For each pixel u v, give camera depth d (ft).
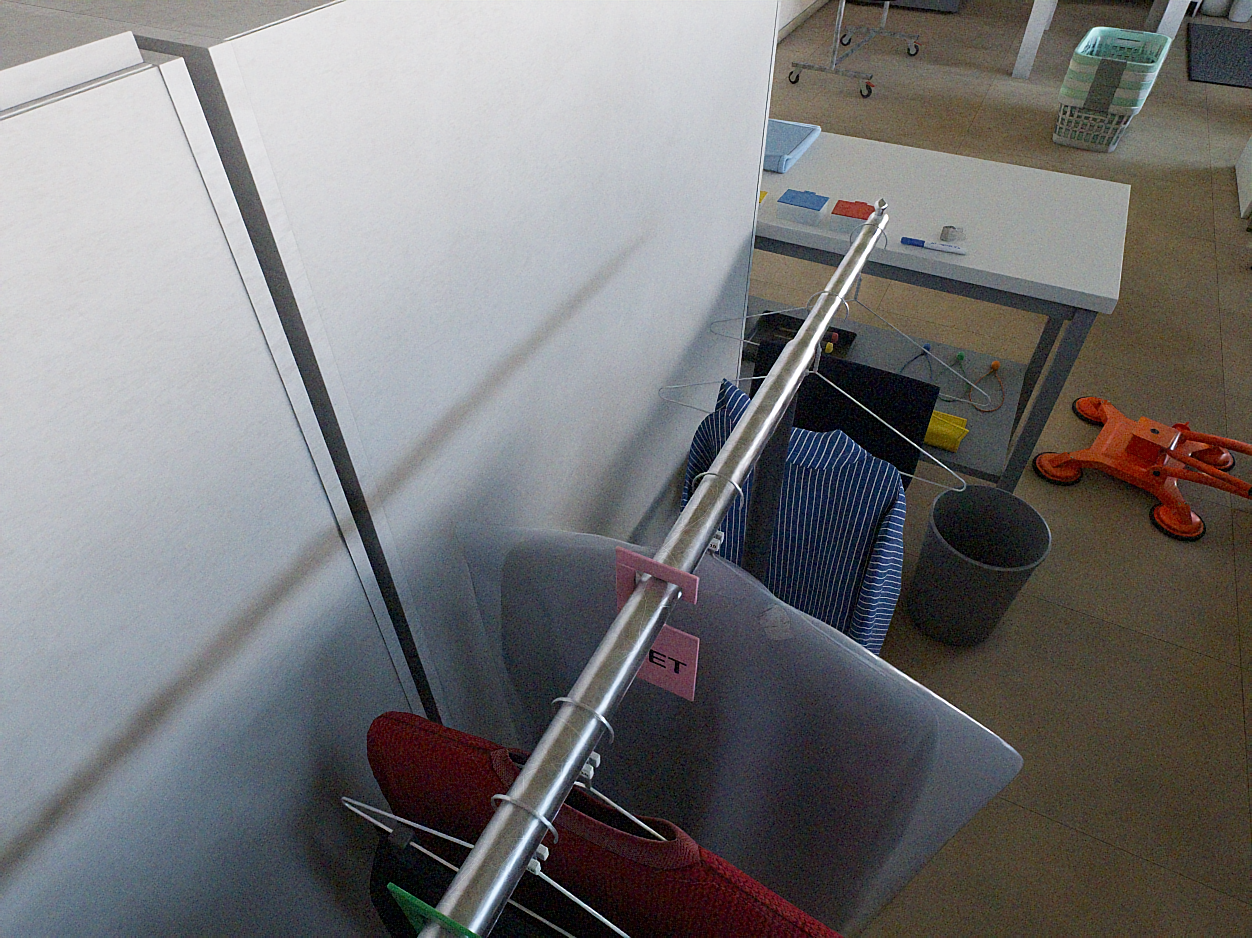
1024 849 5.333
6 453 1.562
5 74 1.394
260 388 2.088
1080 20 19.527
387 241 2.349
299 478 2.325
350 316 2.307
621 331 4.149
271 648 2.447
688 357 5.318
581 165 3.238
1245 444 7.570
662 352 4.822
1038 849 5.332
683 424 5.702
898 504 3.203
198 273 1.819
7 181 1.418
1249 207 11.766
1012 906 5.079
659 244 4.247
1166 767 5.740
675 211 4.305
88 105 1.499
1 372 1.508
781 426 2.578
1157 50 13.784
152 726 2.115
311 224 2.071
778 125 7.162
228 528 2.139
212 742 2.342
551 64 2.824
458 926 1.287
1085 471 7.974
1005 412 7.127
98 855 2.086
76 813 1.981
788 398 2.410
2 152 1.397
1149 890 5.143
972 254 5.592
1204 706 6.088
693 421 5.913
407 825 2.722
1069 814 5.500
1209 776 5.689
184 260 1.777
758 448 2.240
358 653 2.884
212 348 1.916
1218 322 9.892
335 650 2.751
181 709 2.190
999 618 6.286
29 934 1.967
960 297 10.351
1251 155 12.481
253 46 1.766
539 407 3.573
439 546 3.164
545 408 3.631
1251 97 15.595
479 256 2.793
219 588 2.177
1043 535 5.977
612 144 3.421
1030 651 6.454
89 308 1.620
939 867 5.253
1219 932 4.964
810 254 6.053
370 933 3.691
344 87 2.029
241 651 2.332
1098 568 7.073
